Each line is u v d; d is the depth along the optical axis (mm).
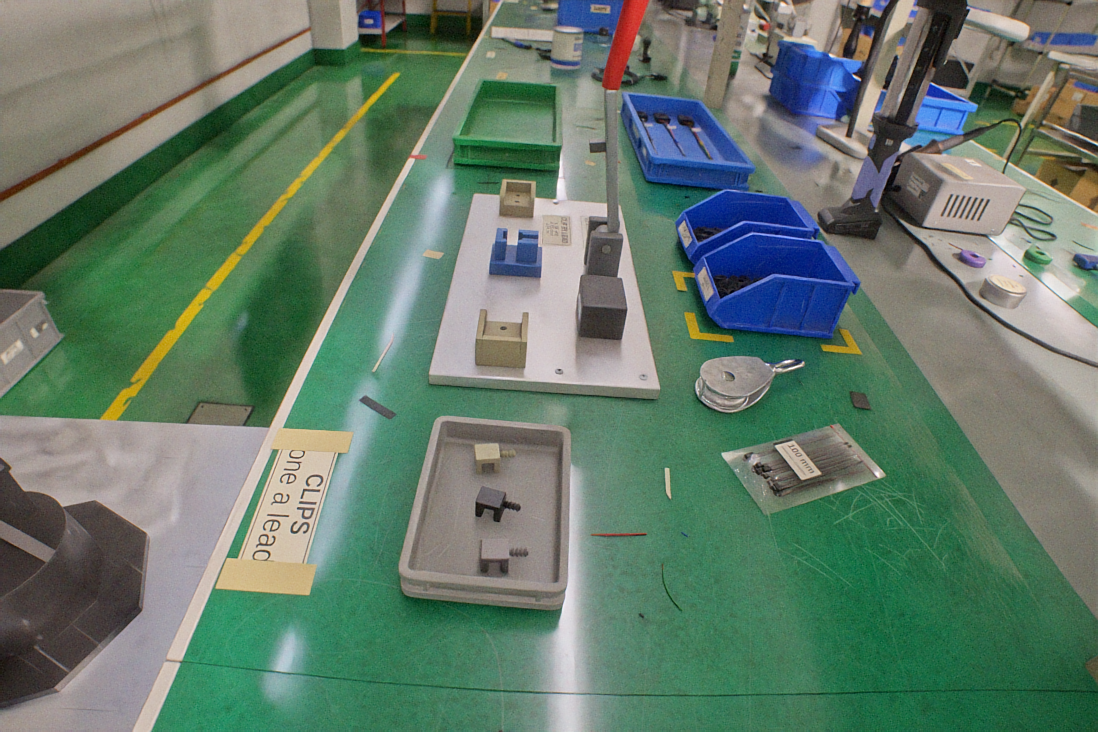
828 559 438
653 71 1687
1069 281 865
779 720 343
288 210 2584
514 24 2159
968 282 826
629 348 598
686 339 644
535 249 671
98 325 1860
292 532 420
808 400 582
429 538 419
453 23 6313
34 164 2033
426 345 600
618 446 514
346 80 4368
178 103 2895
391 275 696
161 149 2780
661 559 430
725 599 407
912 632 393
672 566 426
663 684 358
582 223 806
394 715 331
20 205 1988
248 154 3087
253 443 677
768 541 448
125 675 463
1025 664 378
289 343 1864
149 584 528
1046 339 721
